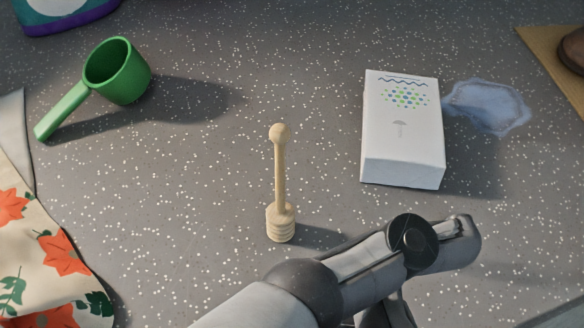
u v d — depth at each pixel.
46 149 0.419
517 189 0.393
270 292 0.112
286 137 0.284
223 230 0.371
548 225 0.372
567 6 0.574
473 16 0.542
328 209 0.383
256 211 0.381
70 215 0.378
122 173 0.403
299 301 0.111
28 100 0.459
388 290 0.128
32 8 0.485
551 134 0.432
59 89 0.467
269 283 0.115
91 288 0.324
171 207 0.383
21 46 0.514
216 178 0.400
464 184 0.397
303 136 0.426
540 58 0.496
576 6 0.576
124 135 0.428
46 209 0.381
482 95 0.460
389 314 0.132
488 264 0.352
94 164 0.409
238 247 0.363
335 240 0.366
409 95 0.412
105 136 0.428
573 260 0.352
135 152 0.416
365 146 0.378
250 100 0.452
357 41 0.505
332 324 0.116
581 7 0.576
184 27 0.521
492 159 0.413
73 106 0.417
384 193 0.391
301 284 0.115
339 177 0.401
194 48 0.499
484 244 0.363
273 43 0.502
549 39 0.519
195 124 0.435
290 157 0.413
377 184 0.397
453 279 0.346
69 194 0.390
